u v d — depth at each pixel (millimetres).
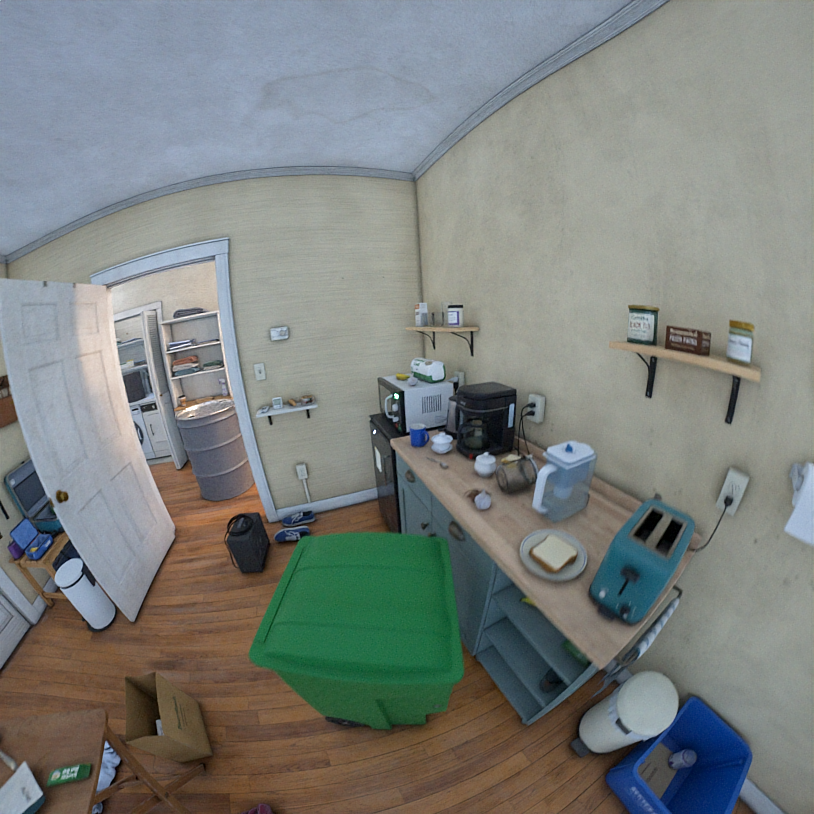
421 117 1009
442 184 1466
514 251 1115
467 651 1077
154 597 1186
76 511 803
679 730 303
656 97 275
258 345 1721
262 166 1287
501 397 1146
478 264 1371
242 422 1797
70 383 874
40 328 603
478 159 1116
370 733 693
